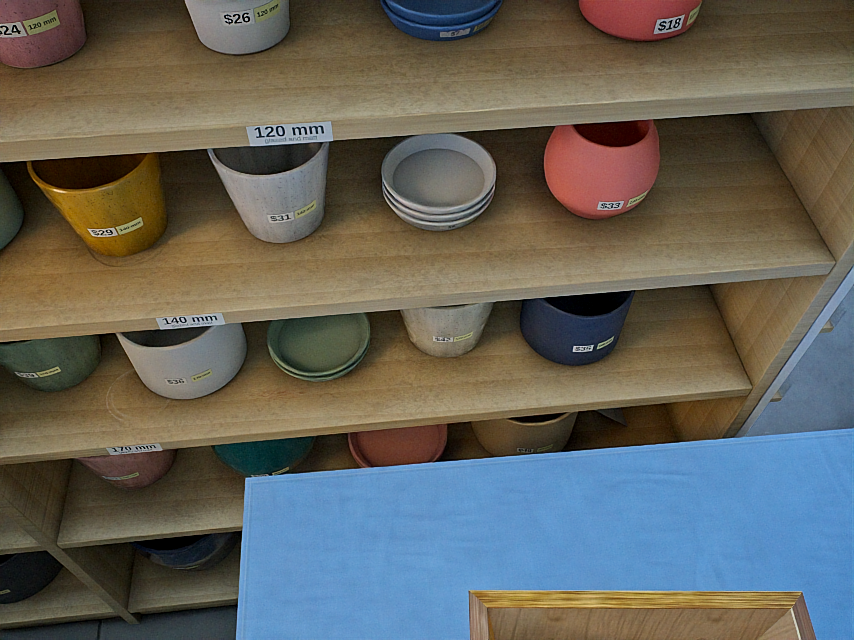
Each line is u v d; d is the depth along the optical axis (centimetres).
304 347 116.2
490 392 113.6
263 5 68.8
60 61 71.5
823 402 208.8
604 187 87.6
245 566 96.6
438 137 98.4
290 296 87.6
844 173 88.4
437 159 97.7
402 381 114.7
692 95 68.9
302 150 93.6
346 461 142.6
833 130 89.8
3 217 89.9
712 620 65.5
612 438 145.8
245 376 115.2
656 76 70.6
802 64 71.8
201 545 153.1
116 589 159.4
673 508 101.5
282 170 96.4
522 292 89.3
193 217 95.4
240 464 130.1
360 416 111.0
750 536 99.2
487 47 73.4
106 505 137.1
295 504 101.7
